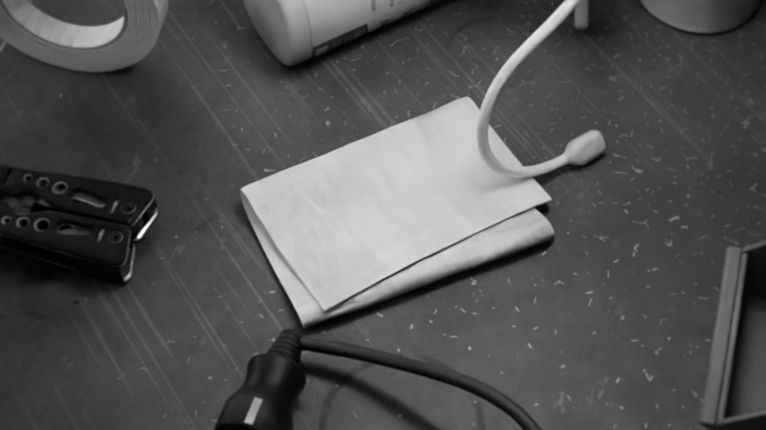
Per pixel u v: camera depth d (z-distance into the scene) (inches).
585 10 32.29
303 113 31.45
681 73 31.86
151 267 29.07
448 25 32.95
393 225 28.93
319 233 28.89
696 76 31.80
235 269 28.98
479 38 32.67
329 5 30.57
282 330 27.28
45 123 31.52
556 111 31.27
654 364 27.33
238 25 33.15
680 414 26.65
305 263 28.48
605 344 27.64
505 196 29.37
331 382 27.33
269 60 32.44
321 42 31.25
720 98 31.38
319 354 27.71
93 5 33.73
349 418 26.84
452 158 29.94
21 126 31.49
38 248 29.15
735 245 28.96
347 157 29.81
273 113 31.47
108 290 28.76
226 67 32.35
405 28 32.93
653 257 28.85
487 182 29.63
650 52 32.27
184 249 29.32
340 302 27.72
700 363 27.31
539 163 30.41
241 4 33.57
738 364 27.08
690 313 28.01
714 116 31.07
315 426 26.76
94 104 31.81
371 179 29.55
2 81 32.34
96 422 26.92
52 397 27.28
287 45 30.96
